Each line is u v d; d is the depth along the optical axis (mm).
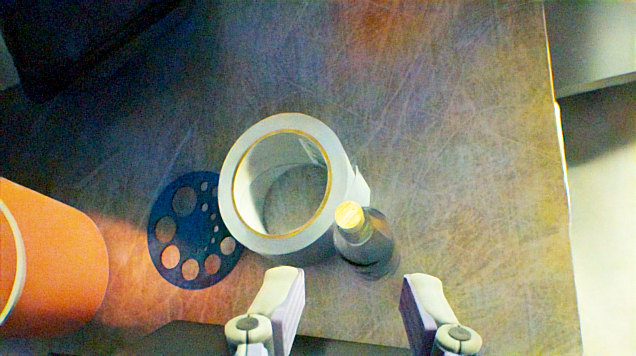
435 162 258
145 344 273
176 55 324
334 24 281
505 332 243
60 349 359
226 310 305
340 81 279
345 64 278
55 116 366
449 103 256
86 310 331
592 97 1011
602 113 1004
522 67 242
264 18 299
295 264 273
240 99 304
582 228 1014
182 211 319
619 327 985
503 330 243
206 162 313
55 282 292
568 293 233
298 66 289
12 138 383
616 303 988
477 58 251
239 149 252
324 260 278
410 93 263
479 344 82
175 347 268
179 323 309
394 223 265
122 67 341
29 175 375
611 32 871
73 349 354
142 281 331
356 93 275
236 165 253
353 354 253
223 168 256
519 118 242
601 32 877
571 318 232
